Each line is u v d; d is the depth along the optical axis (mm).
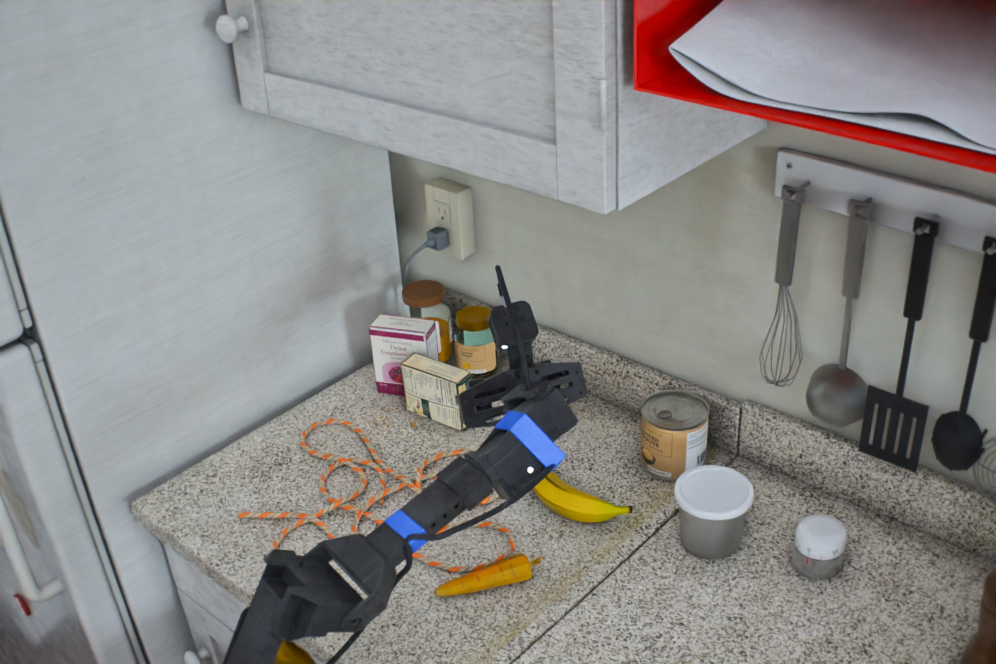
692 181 1371
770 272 1349
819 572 1264
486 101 1110
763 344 1329
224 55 1378
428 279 1820
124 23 1252
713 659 1174
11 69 1160
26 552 1532
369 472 1497
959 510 1282
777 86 940
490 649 1203
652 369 1551
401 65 1172
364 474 1481
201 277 1463
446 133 1159
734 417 1467
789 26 988
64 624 1568
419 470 1473
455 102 1140
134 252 1366
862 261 1202
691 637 1205
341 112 1263
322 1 1214
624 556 1329
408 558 1054
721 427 1491
